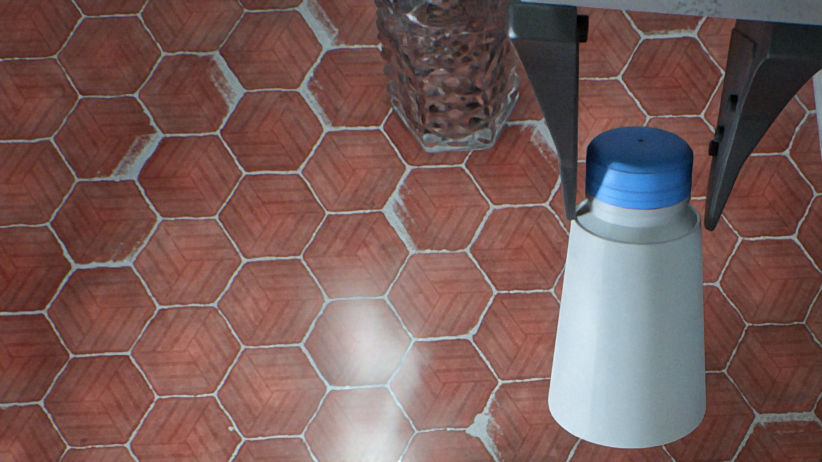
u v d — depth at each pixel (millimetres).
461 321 813
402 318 812
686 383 598
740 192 840
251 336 806
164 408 793
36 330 802
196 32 855
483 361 807
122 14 856
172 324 806
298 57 853
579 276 578
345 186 832
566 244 828
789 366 813
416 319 812
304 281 816
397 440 793
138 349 801
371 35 859
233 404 795
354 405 797
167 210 824
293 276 816
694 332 592
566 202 562
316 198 830
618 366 585
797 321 820
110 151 833
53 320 804
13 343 800
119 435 788
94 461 784
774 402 807
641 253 564
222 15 859
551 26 464
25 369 796
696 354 598
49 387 794
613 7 420
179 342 803
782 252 831
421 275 819
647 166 553
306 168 834
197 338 804
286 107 844
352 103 846
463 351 808
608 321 578
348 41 857
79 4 857
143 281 812
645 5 419
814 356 815
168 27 855
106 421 790
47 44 849
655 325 578
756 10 419
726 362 812
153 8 858
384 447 792
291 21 859
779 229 835
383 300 814
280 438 791
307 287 815
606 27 866
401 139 841
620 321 576
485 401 801
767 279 826
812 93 859
